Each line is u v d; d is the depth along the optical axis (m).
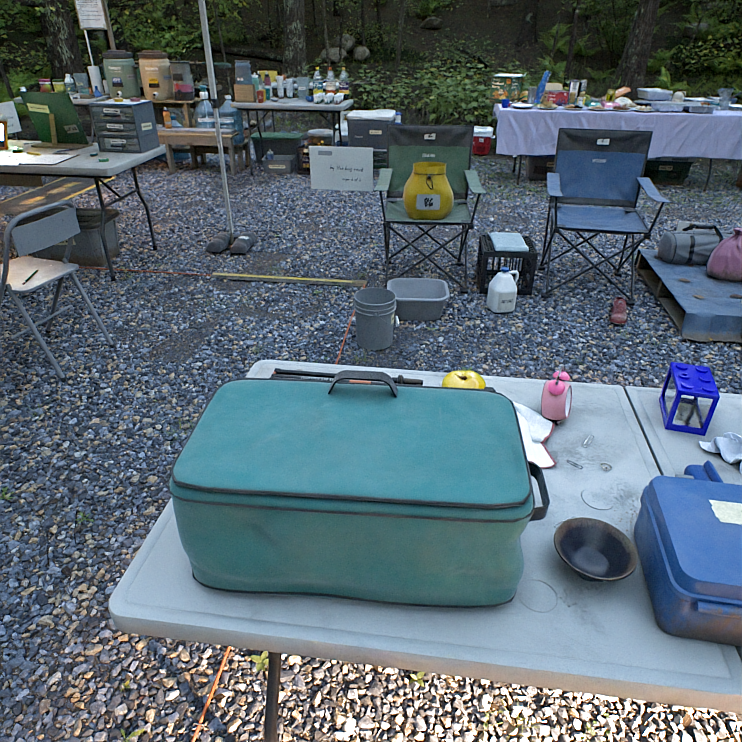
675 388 1.200
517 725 1.428
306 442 0.833
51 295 3.617
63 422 2.481
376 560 0.789
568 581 0.894
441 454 0.811
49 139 3.946
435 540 0.758
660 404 1.304
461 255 4.289
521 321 3.345
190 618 0.835
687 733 1.414
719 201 5.587
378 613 0.844
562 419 1.232
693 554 0.779
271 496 0.754
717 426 1.240
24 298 3.575
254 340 3.137
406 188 3.608
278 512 0.758
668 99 5.979
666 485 0.895
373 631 0.819
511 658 0.786
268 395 0.937
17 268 2.770
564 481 1.089
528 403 1.311
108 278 3.863
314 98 5.947
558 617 0.840
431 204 3.572
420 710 1.450
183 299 3.587
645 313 3.457
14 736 1.400
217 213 5.182
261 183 6.146
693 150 5.675
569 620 0.836
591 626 0.828
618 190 3.741
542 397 1.218
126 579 0.893
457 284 3.811
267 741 1.105
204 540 0.803
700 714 1.455
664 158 5.989
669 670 0.773
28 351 3.009
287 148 6.824
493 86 6.067
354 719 1.432
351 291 3.696
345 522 0.757
